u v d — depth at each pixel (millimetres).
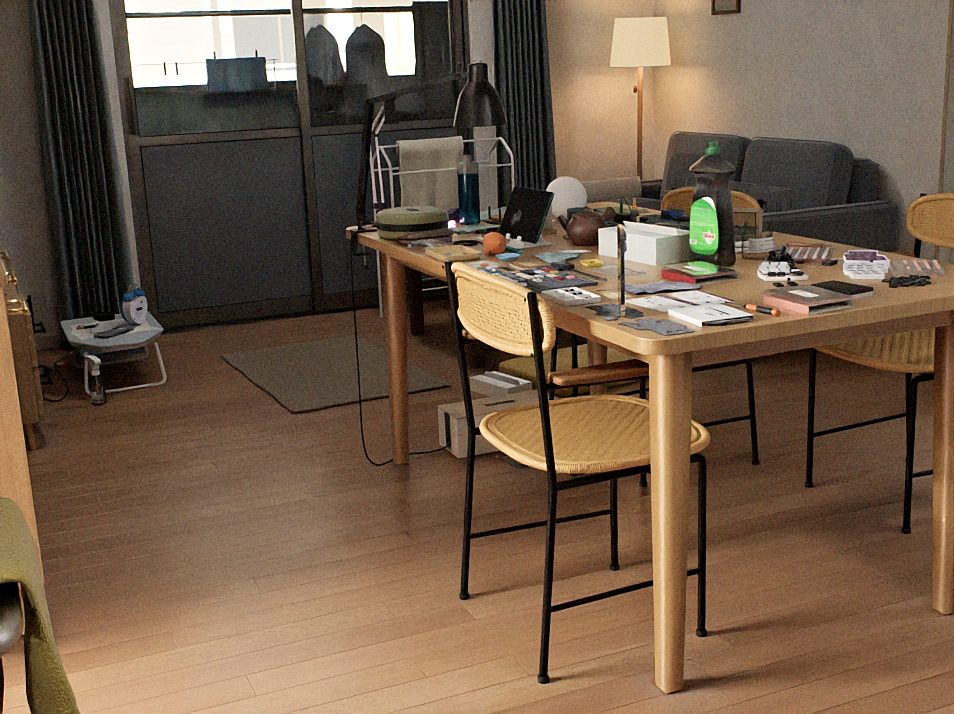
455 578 2779
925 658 2334
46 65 4963
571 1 5950
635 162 6292
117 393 4507
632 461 2260
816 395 4099
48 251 5201
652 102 6257
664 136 6209
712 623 2510
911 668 2299
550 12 5917
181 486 3472
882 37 4683
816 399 4053
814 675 2288
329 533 3077
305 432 3930
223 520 3197
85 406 4350
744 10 5456
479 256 2826
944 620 2482
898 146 4682
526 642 2463
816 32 5030
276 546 3009
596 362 3772
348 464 3599
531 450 2350
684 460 2141
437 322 5486
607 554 2876
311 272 5756
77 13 4954
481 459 3593
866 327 2258
